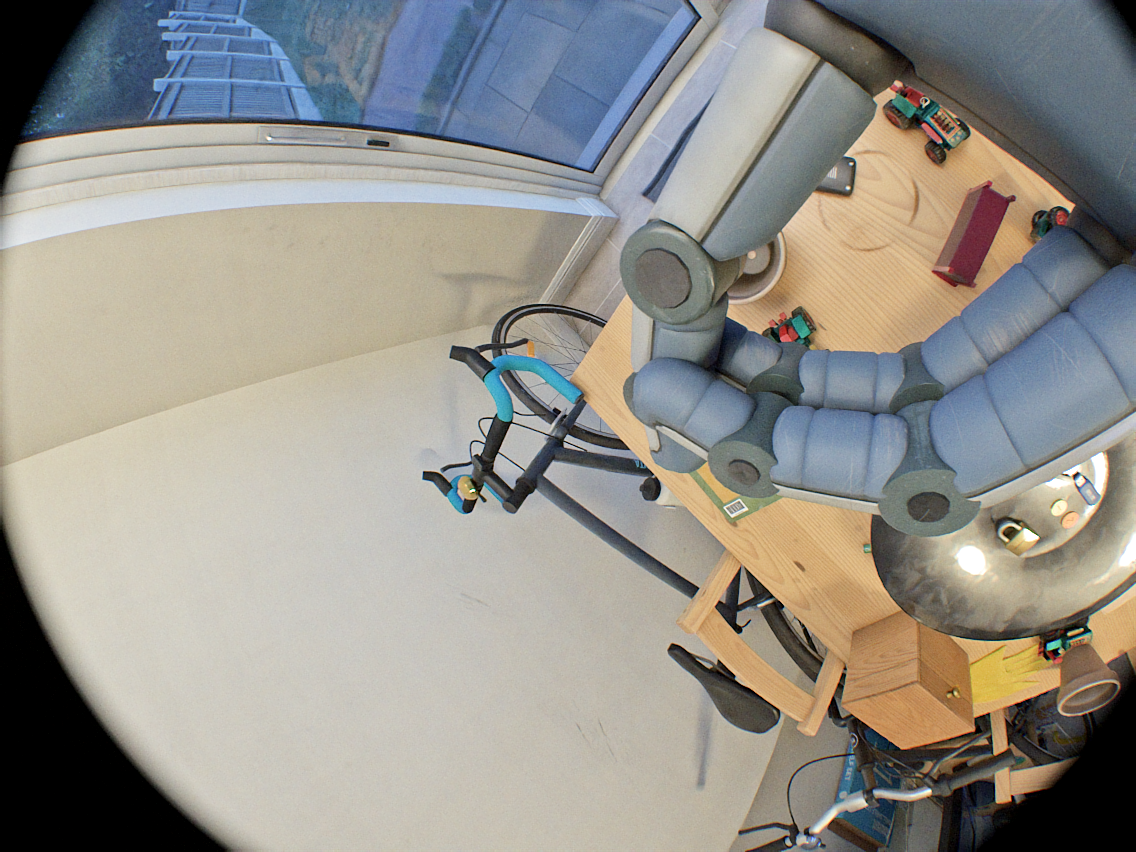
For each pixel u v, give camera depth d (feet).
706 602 1.637
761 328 1.503
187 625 1.011
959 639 1.078
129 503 1.124
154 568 1.051
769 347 0.222
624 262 0.187
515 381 2.985
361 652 1.632
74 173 0.543
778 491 0.168
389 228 2.348
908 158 0.968
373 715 1.376
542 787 1.473
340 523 2.136
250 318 1.906
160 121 0.856
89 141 0.544
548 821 1.275
